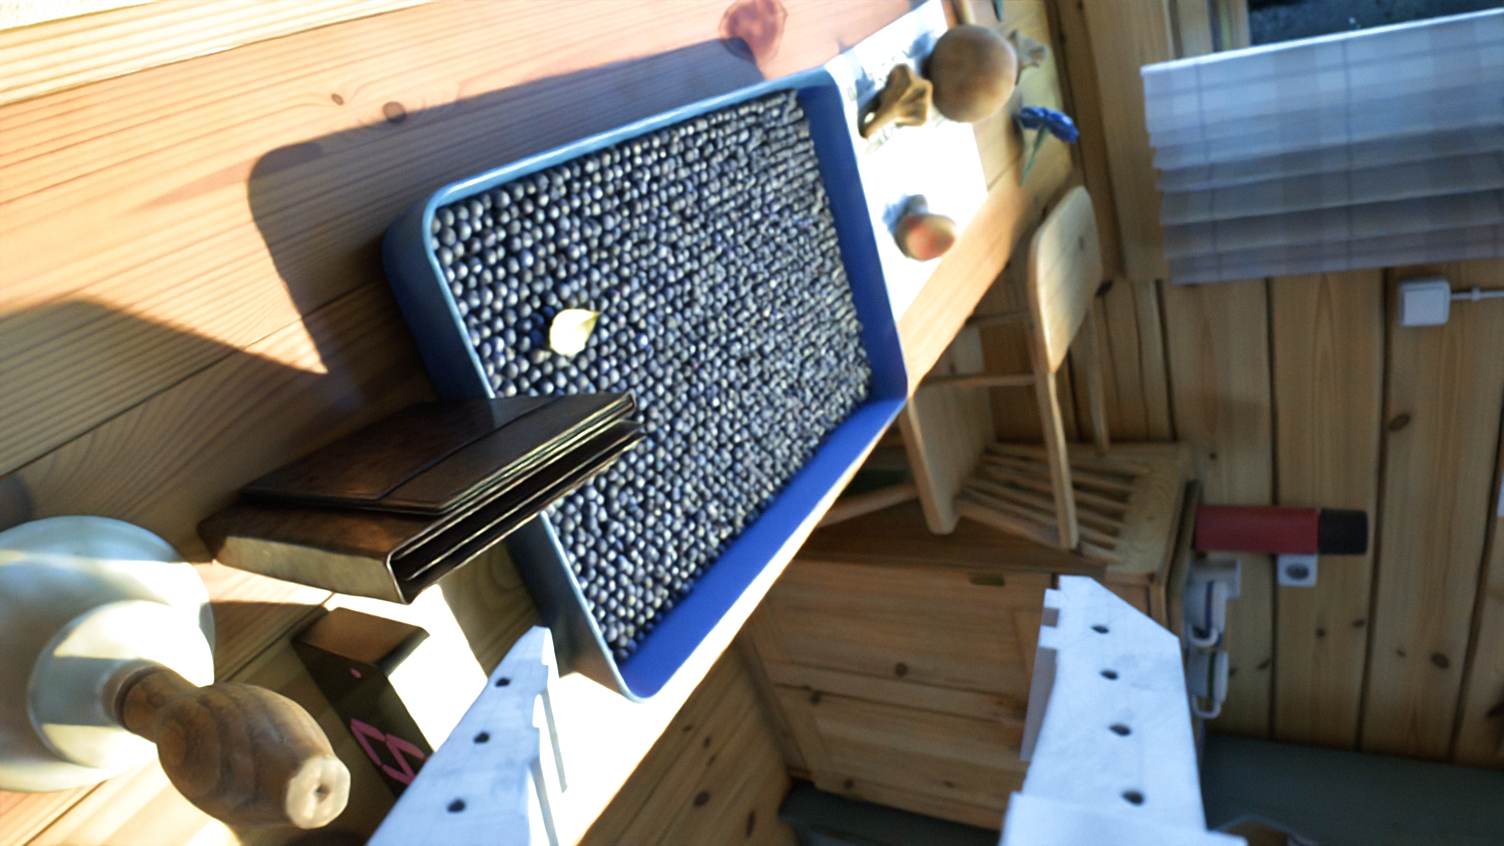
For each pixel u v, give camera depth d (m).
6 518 0.214
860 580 1.406
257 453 0.275
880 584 1.388
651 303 0.416
